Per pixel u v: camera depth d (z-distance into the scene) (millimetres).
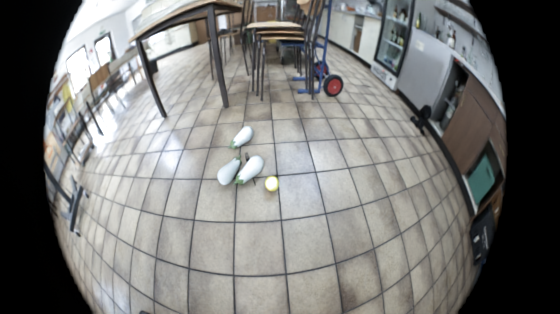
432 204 502
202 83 1438
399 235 454
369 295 321
